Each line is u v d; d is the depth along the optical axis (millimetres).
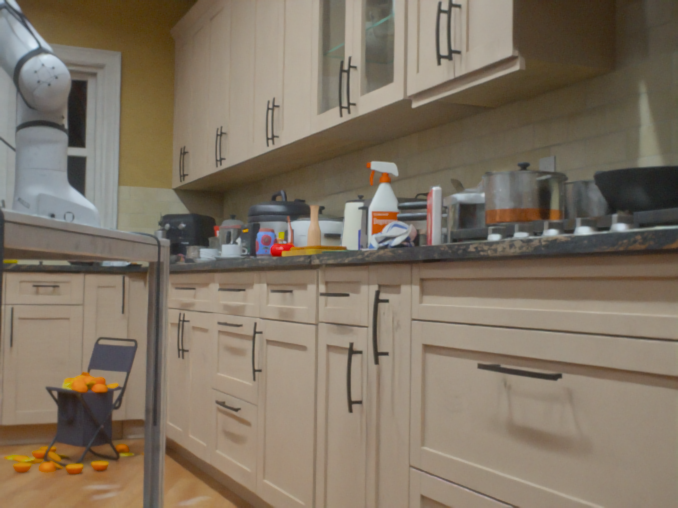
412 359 2102
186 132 5220
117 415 4731
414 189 3381
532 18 2289
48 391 4194
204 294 3765
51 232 1533
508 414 1762
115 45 5394
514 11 2271
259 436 3060
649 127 2272
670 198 1738
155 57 5489
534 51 2288
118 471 3985
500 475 1765
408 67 2762
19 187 1995
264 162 4263
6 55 1972
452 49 2474
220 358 3528
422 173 3330
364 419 2325
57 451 4438
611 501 1490
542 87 2603
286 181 4624
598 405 1526
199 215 5122
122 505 3373
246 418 3192
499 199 2018
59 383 4626
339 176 4016
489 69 2390
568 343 1589
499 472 1783
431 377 2038
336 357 2520
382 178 2641
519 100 2786
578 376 1575
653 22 2270
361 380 2348
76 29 5305
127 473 3945
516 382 1742
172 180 5495
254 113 4125
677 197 1734
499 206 2018
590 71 2405
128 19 5430
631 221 1553
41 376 4591
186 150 5207
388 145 3588
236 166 4420
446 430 1972
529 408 1701
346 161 3953
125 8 5425
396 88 2831
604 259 1510
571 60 2334
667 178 1719
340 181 4005
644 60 2296
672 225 1619
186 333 3981
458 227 2325
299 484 2739
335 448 2507
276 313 2946
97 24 5355
